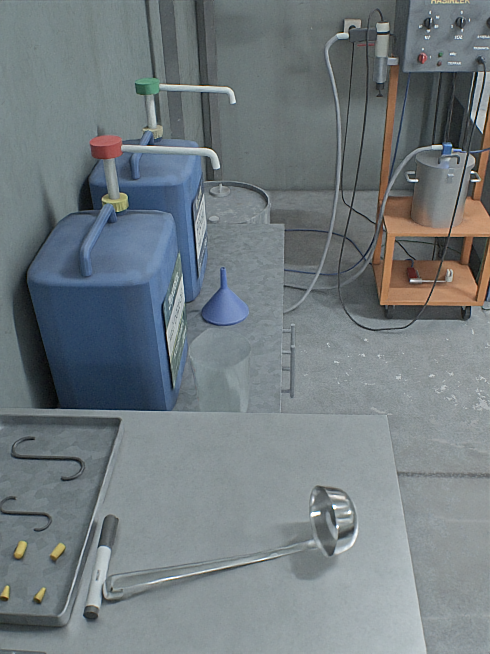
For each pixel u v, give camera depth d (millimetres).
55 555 777
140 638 703
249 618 719
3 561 783
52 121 1303
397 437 2154
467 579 1715
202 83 3493
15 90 1122
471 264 3054
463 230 2451
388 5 3213
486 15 2025
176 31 2150
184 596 743
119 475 897
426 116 3527
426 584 1707
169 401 1267
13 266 1127
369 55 3359
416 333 2627
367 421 970
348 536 740
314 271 3053
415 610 720
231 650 689
